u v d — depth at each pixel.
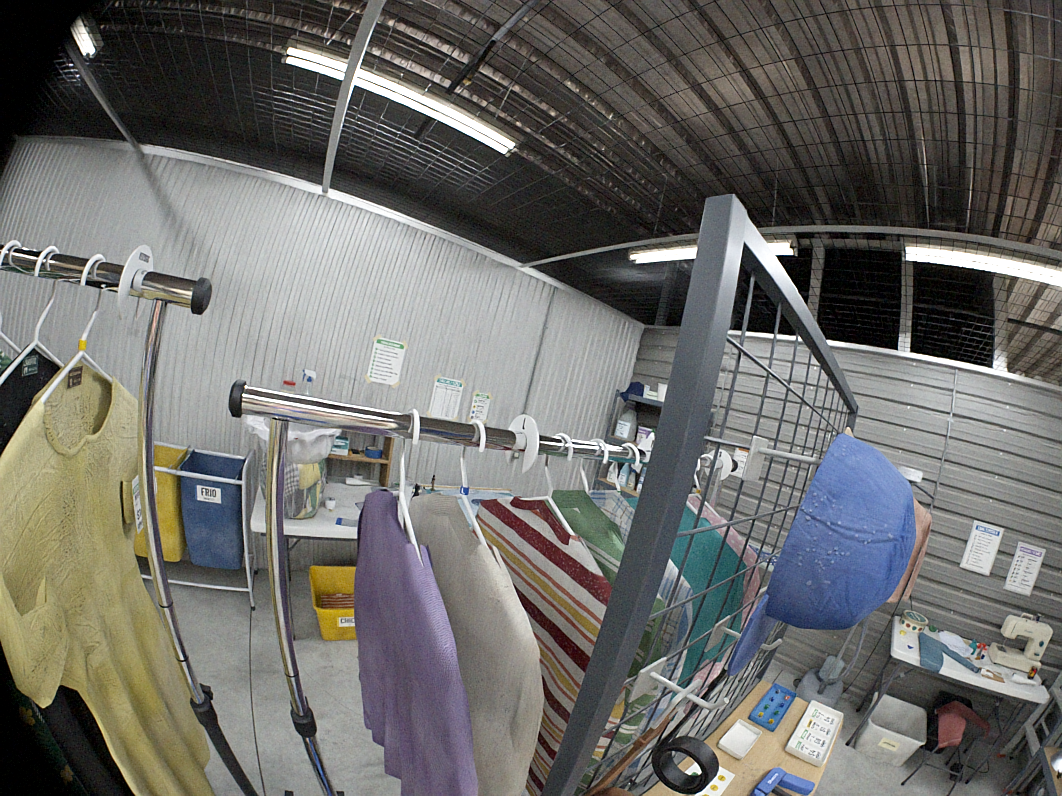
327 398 1.906
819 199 2.070
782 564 0.226
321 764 0.341
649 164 2.277
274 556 0.317
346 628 1.500
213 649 0.894
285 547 1.348
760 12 0.810
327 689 1.125
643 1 0.965
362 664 0.563
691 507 0.882
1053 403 1.051
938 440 1.705
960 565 1.428
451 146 2.111
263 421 1.244
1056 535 0.914
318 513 1.461
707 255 0.233
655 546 0.232
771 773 0.485
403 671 0.388
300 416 0.327
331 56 0.733
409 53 1.368
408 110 1.809
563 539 0.555
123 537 0.215
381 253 1.937
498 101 1.890
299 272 1.614
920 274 2.214
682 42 1.177
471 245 2.331
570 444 0.596
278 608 0.320
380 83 0.925
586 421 3.425
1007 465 1.298
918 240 1.141
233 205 1.203
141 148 0.557
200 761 0.214
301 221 1.541
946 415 1.685
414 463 2.392
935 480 1.680
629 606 0.237
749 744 0.602
